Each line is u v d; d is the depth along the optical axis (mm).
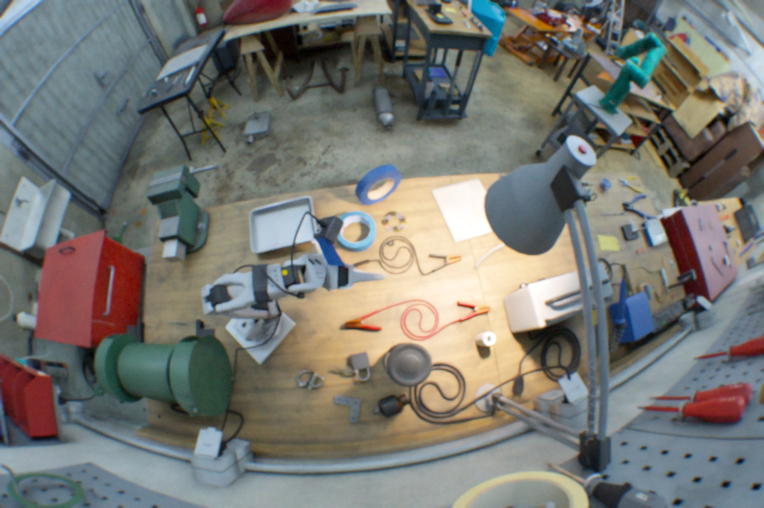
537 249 347
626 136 2086
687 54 979
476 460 355
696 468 72
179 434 476
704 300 440
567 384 390
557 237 340
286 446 492
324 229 442
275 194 1807
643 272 677
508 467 299
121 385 381
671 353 420
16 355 513
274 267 421
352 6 1538
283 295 423
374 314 643
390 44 2427
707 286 570
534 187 301
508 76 2484
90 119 1356
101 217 1616
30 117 662
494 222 363
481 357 608
